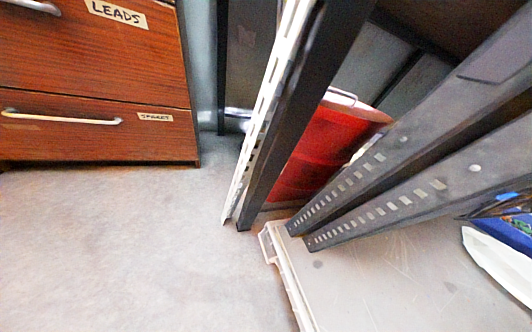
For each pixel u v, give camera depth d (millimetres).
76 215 454
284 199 623
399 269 402
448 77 121
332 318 288
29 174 515
